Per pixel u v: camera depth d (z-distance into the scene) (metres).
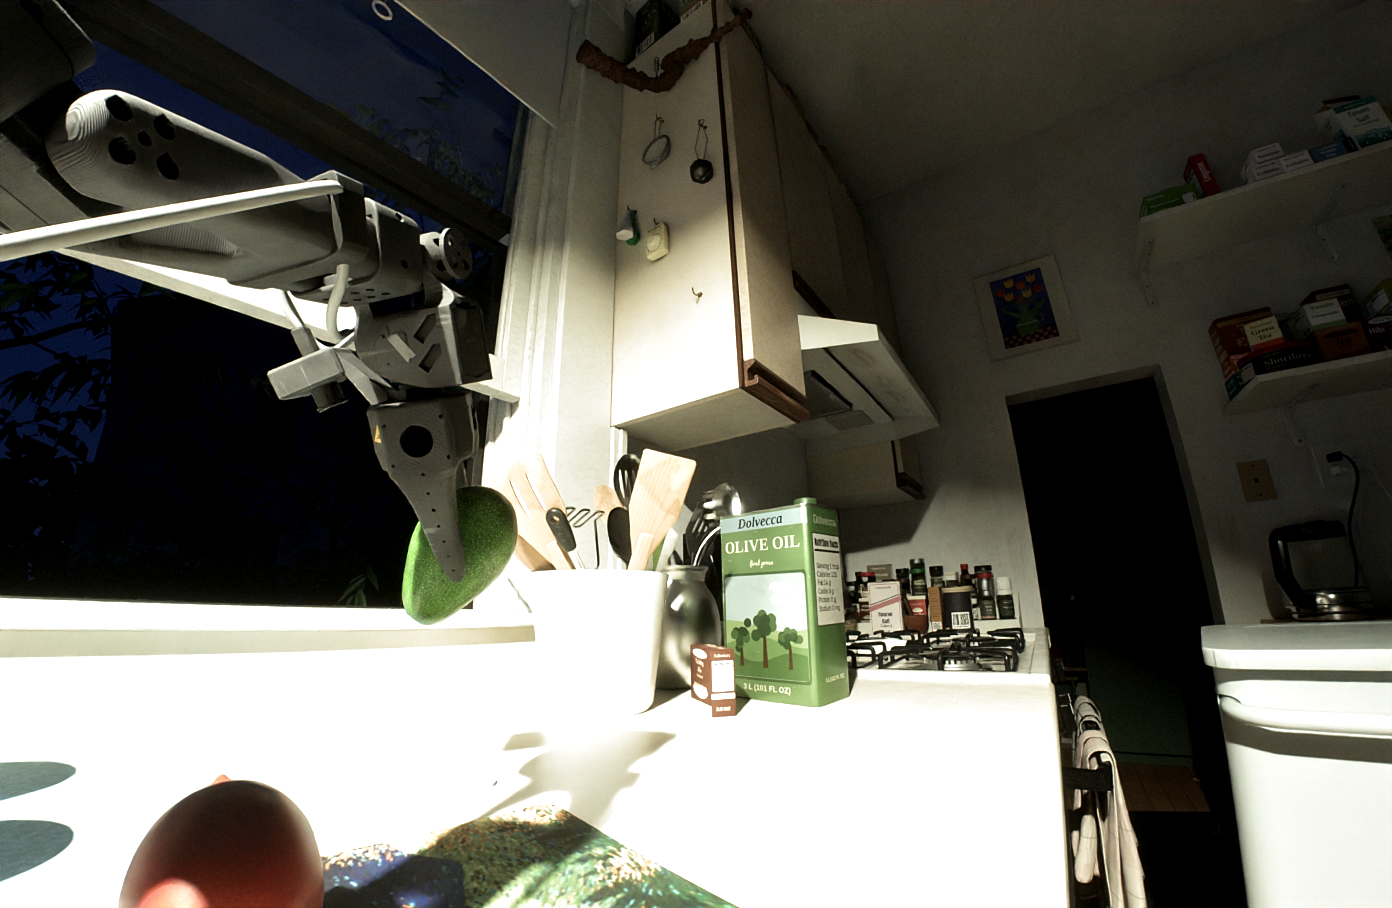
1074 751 0.964
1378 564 0.984
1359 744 0.392
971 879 0.198
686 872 0.220
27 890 0.155
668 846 0.247
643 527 0.570
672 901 0.192
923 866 0.213
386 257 0.189
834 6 1.328
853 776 0.340
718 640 0.766
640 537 0.573
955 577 1.541
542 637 0.571
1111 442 3.062
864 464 1.624
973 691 0.602
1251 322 1.055
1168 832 1.372
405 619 0.579
